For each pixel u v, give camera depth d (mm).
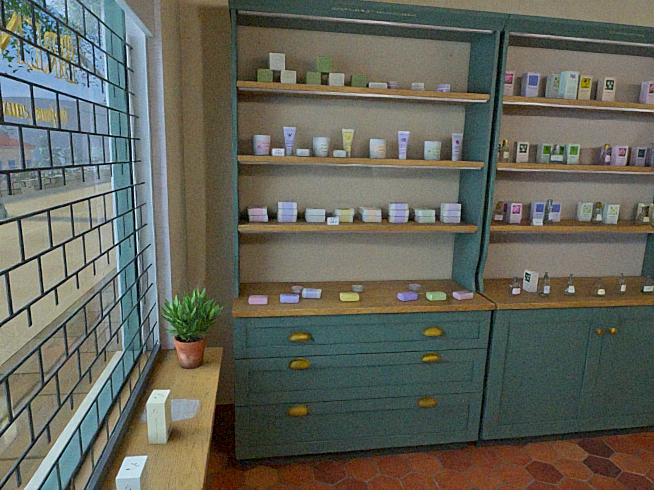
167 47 1779
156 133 1719
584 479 2178
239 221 2179
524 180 2516
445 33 2160
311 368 2089
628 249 2714
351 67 2246
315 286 2350
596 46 2304
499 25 2057
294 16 1935
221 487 2063
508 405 2305
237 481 2105
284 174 2300
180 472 1162
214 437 2425
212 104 2197
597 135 2532
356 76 2118
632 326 2331
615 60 2460
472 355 2203
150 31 1569
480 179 2230
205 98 2186
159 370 1700
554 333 2262
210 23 2123
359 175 2362
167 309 1734
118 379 1583
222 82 2184
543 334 2253
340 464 2242
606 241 2679
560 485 2134
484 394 2291
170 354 1836
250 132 2232
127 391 1545
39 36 1018
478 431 2353
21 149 821
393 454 2325
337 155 2117
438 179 2435
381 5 1929
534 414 2343
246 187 2282
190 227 2297
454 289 2368
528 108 2425
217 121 2216
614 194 2624
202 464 1195
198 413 1428
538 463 2287
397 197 2419
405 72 2293
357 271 2466
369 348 2107
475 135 2277
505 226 2282
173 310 1651
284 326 2019
